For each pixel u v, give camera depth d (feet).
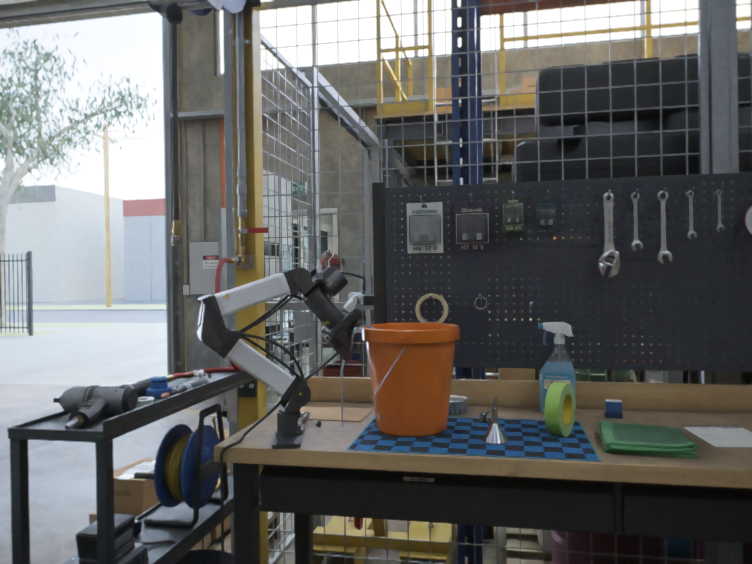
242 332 5.327
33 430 4.087
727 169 6.118
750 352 5.807
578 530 4.528
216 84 23.392
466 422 5.584
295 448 4.817
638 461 4.359
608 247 5.877
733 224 5.826
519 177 6.986
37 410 20.488
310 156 10.110
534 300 6.196
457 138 7.410
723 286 5.848
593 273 6.081
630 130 7.594
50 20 25.102
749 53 6.130
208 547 8.908
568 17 21.120
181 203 23.754
